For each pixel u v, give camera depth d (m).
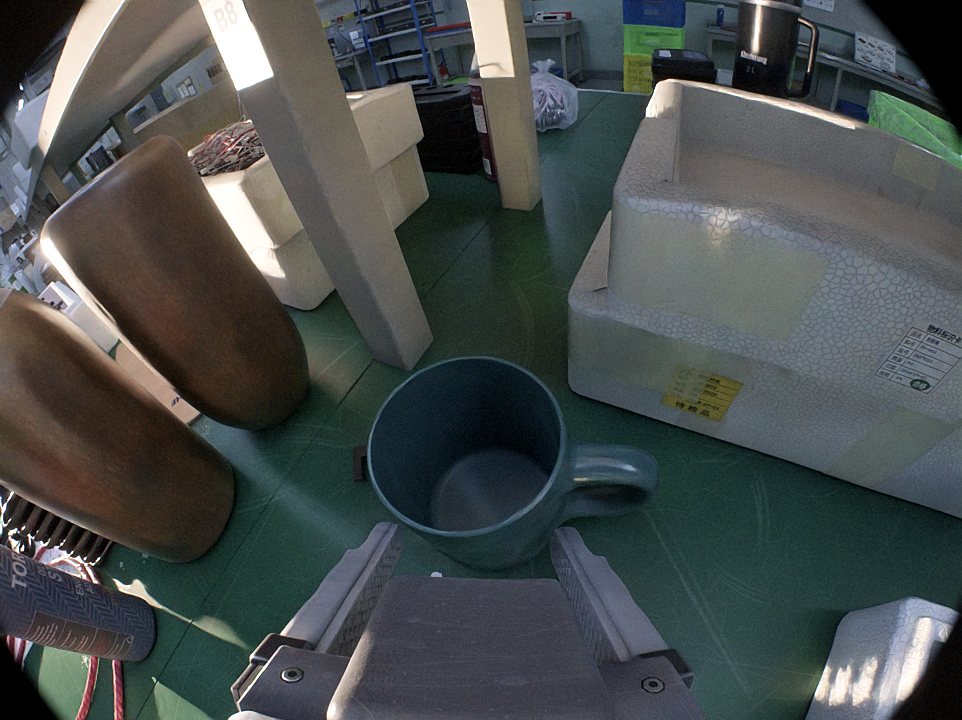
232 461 0.289
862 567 0.154
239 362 0.226
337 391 0.315
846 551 0.164
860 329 0.114
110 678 0.174
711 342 0.165
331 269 0.247
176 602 0.216
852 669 0.104
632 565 0.197
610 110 0.654
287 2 0.118
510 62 0.301
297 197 0.201
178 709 0.164
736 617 0.164
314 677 0.055
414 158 0.443
